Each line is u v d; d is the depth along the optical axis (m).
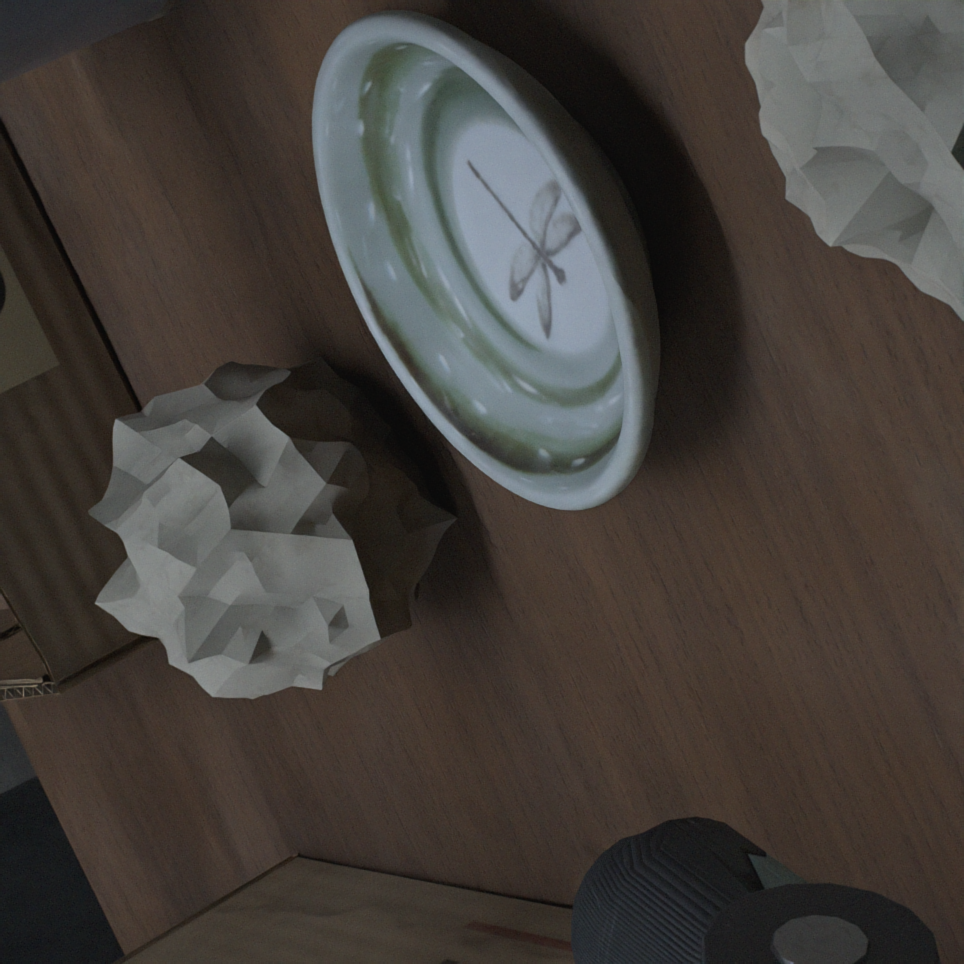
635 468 0.484
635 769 0.589
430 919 0.682
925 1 0.317
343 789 0.739
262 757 0.781
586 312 0.501
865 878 0.529
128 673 0.847
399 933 0.682
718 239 0.470
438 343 0.538
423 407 0.537
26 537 0.716
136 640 0.728
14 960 2.242
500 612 0.609
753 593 0.515
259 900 0.762
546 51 0.488
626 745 0.587
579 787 0.616
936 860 0.504
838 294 0.449
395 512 0.592
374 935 0.689
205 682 0.603
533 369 0.524
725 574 0.520
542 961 0.620
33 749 0.976
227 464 0.583
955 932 0.510
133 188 0.670
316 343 0.624
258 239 0.624
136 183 0.668
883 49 0.318
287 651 0.588
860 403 0.458
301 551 0.577
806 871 0.547
